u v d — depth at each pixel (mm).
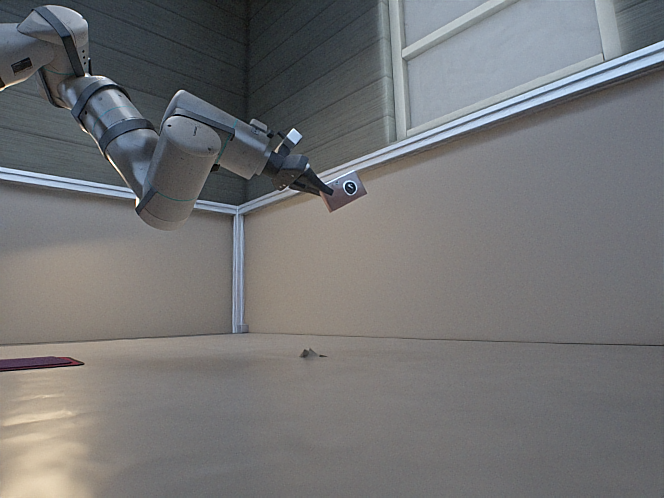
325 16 1768
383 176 1317
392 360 669
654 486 179
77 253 1481
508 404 349
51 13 763
